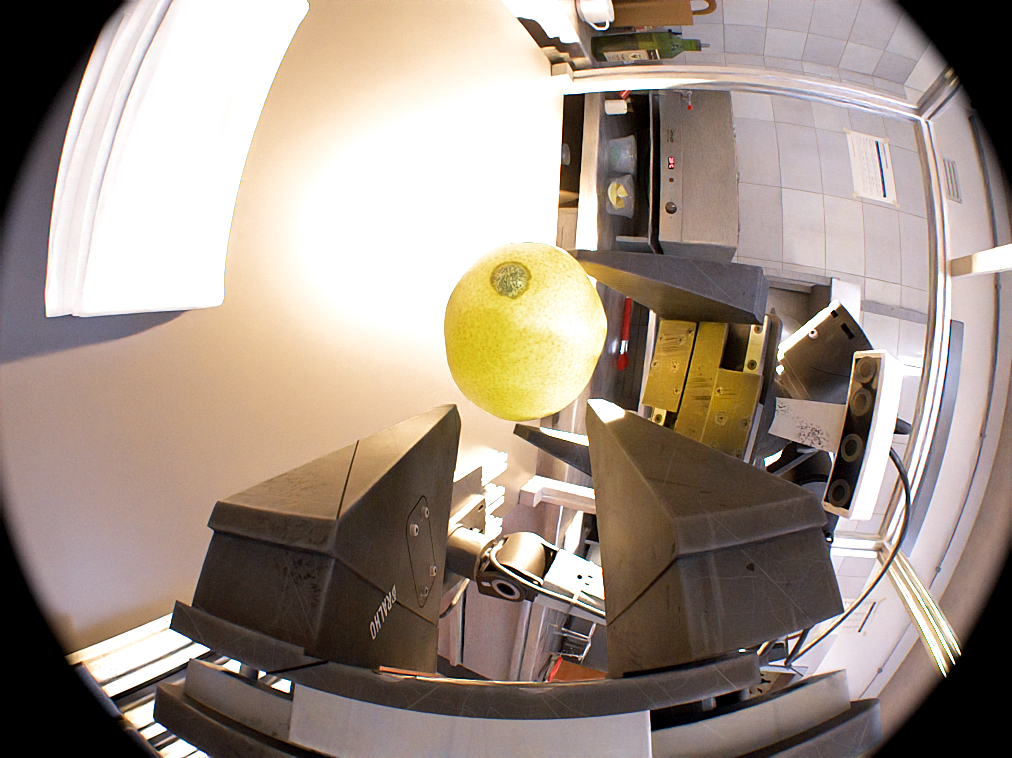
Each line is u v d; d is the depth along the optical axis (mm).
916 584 346
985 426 713
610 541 89
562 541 983
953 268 382
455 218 486
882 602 944
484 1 429
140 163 125
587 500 792
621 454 79
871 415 140
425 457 95
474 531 544
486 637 1071
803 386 200
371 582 56
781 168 1119
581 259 169
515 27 522
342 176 315
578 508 803
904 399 953
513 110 569
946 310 408
